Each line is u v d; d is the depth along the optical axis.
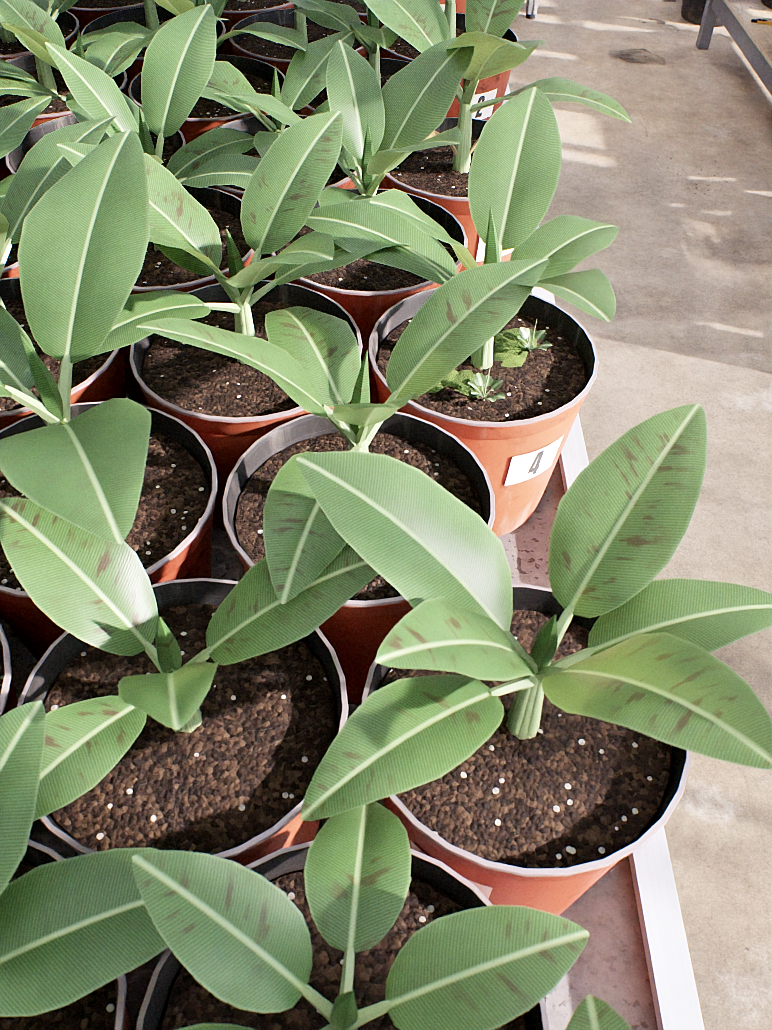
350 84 0.821
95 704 0.477
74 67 0.784
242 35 1.246
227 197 0.919
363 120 0.823
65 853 0.627
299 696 0.551
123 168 0.600
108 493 0.441
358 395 0.570
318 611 0.474
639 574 0.469
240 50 1.171
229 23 1.274
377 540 0.443
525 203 0.706
